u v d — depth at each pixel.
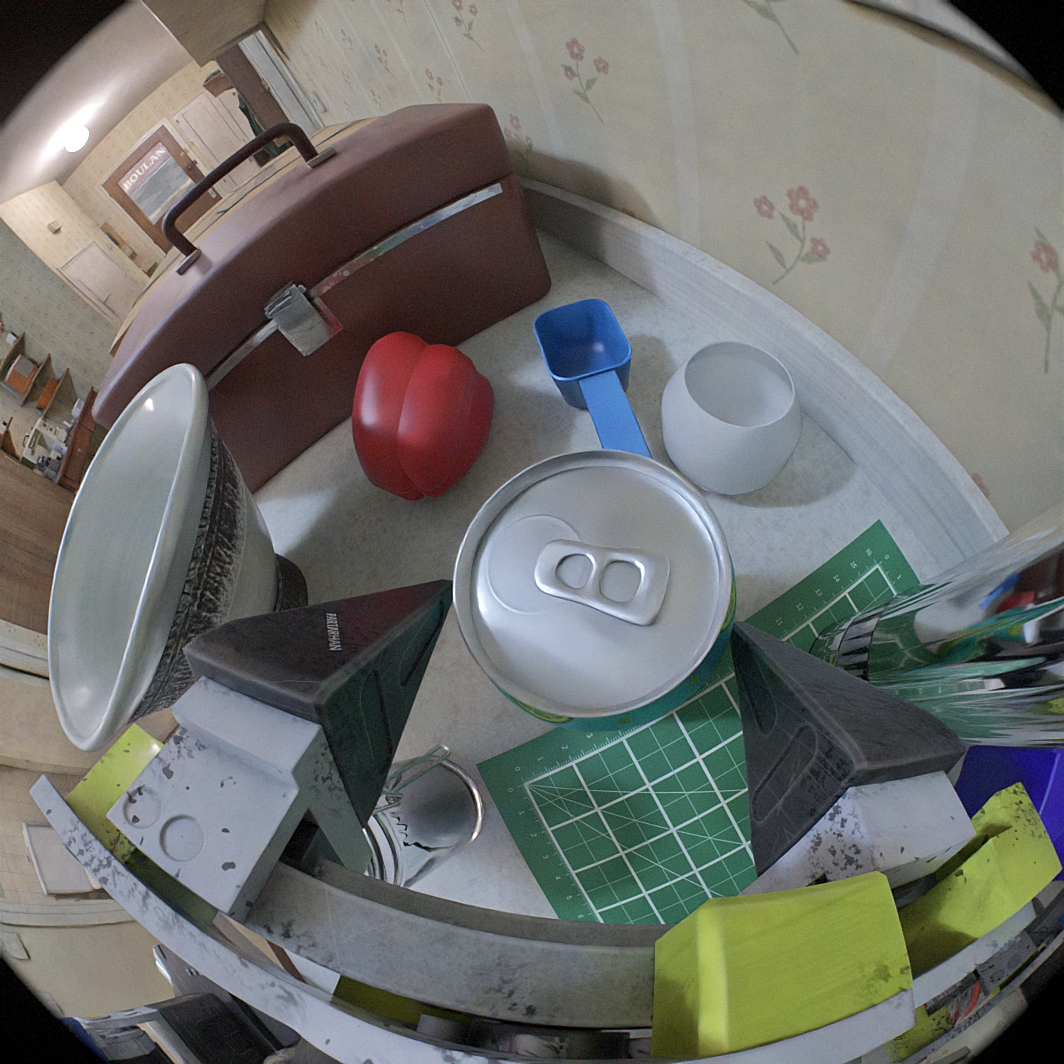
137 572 0.189
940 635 0.066
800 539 0.182
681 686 0.078
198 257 0.186
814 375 0.176
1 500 0.722
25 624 0.727
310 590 0.244
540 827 0.165
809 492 0.188
